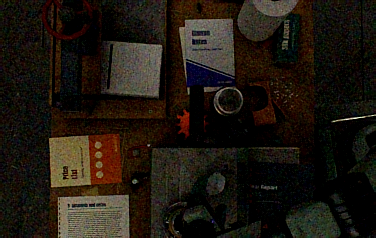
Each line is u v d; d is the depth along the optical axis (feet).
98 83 3.520
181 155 3.456
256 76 4.014
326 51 6.898
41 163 6.663
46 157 6.671
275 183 3.701
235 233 2.495
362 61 6.901
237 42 4.031
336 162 3.724
